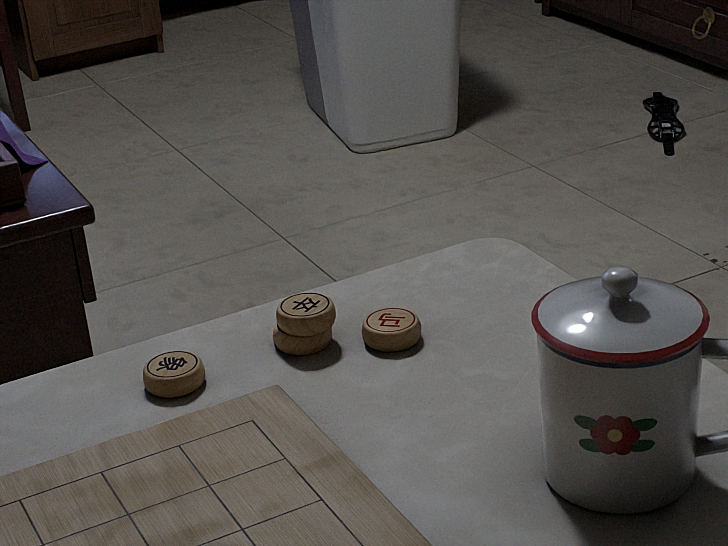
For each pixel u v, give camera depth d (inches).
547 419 28.08
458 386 32.87
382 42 118.14
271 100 137.75
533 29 152.16
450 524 28.12
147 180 121.29
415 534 27.15
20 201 73.23
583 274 98.83
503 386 32.71
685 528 27.42
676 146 118.89
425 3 117.75
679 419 27.14
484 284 37.47
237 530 27.72
